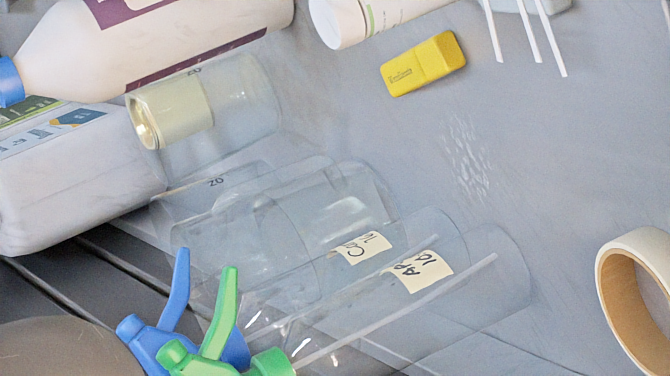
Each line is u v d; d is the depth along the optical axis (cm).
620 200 97.5
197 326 150.9
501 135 108.0
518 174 108.0
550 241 107.8
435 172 119.7
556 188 104.1
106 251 184.4
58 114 200.1
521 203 109.4
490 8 98.6
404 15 101.3
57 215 180.6
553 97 99.7
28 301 175.6
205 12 126.8
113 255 182.0
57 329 15.8
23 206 179.1
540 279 111.5
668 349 98.6
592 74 94.6
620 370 106.4
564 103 98.8
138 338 114.5
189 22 126.4
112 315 161.9
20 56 125.0
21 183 178.8
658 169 92.3
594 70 94.2
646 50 88.5
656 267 92.2
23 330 15.8
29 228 179.5
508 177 109.5
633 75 90.7
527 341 117.4
